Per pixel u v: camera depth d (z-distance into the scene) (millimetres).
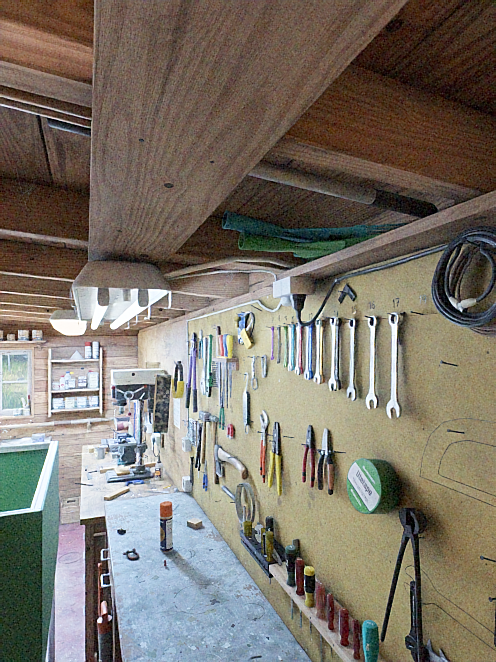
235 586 1516
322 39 296
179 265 1784
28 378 4685
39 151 832
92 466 3406
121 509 2256
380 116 549
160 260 1032
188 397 2416
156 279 1018
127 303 1417
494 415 637
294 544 1216
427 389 762
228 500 1830
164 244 878
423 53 514
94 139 456
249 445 1594
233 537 1769
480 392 660
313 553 1146
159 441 3342
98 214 708
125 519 2124
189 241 1126
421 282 775
